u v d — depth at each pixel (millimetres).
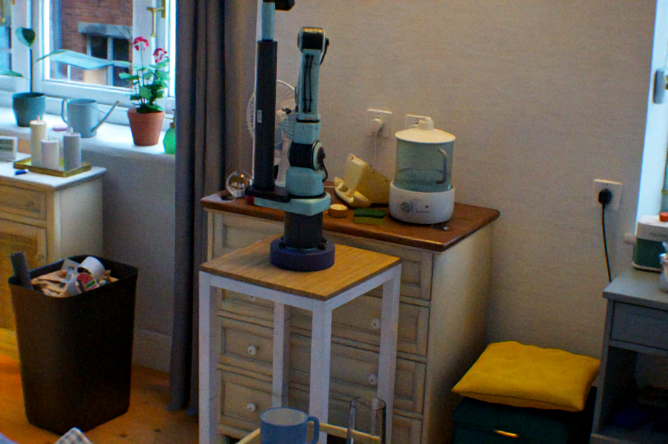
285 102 3636
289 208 3136
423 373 3400
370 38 3709
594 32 3374
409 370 3420
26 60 4789
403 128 3727
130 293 3985
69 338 3793
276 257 3167
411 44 3649
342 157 3851
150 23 4461
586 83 3420
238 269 3142
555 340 3647
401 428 3486
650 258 3268
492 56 3536
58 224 4099
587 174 3481
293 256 3137
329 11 3754
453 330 3477
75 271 4050
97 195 4264
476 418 3333
